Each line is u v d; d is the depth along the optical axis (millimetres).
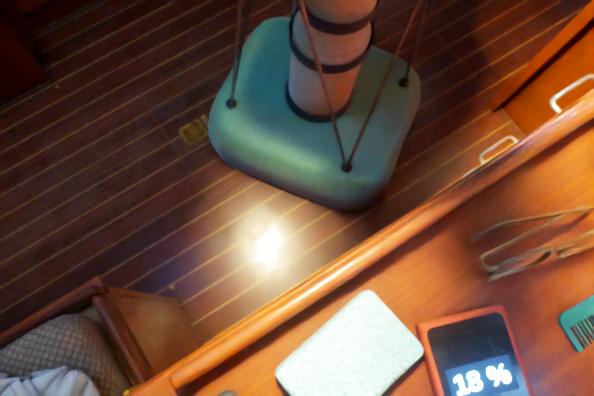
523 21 1317
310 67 821
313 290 303
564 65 992
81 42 1298
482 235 326
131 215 1168
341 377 293
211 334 1093
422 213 318
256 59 1078
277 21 1105
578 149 357
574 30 892
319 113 1000
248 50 1087
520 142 360
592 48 913
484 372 305
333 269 310
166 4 1331
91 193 1183
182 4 1330
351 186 1016
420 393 311
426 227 318
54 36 1304
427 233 339
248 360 317
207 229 1159
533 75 1078
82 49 1292
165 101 1250
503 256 335
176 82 1265
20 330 578
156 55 1287
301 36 796
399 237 312
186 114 1240
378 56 1080
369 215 1168
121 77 1269
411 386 312
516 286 329
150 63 1280
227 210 1171
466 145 1217
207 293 1118
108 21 1316
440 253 336
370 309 304
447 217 343
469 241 330
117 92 1257
